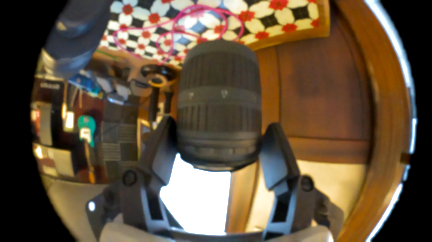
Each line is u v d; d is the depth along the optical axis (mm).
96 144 967
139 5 85
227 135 53
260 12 117
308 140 145
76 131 689
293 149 160
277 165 56
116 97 389
